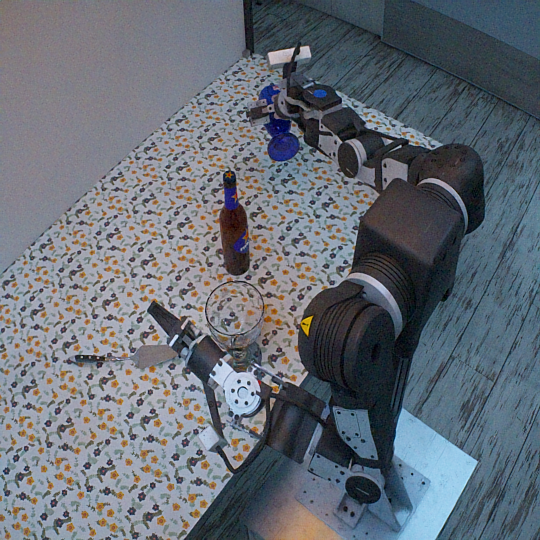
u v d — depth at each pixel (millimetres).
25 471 1089
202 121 1682
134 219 1471
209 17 1663
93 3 1306
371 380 762
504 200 2605
